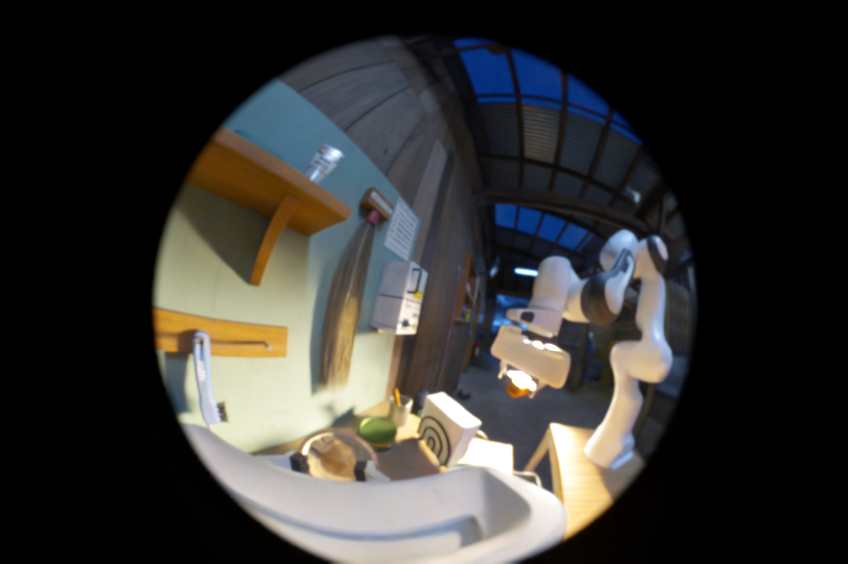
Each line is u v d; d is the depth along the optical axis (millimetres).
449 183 884
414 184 540
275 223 118
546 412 1688
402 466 247
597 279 161
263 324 175
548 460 710
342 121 178
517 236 3935
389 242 464
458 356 2096
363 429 303
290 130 92
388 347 551
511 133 1178
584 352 2366
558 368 216
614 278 140
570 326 3283
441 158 711
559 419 1406
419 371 893
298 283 237
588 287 177
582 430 269
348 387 384
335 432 173
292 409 217
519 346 305
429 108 443
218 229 71
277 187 88
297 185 97
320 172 153
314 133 138
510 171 1977
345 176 260
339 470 104
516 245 4443
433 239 792
